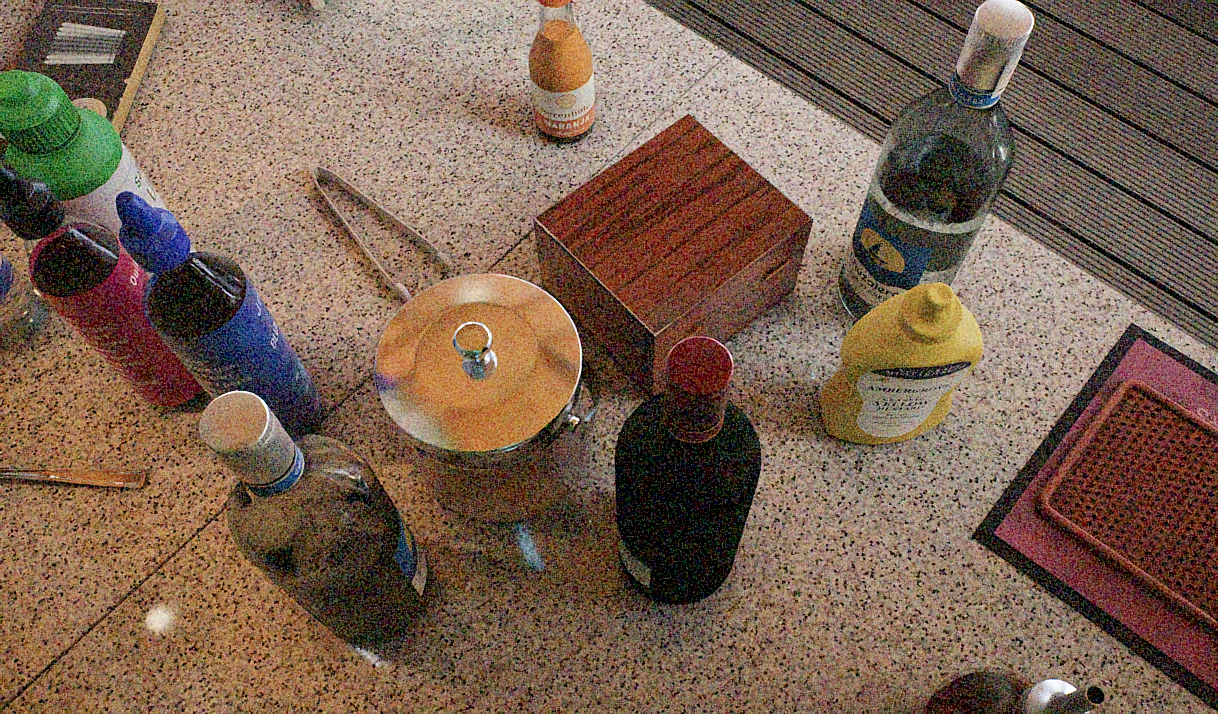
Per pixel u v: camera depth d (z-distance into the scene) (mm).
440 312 710
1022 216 2052
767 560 793
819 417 846
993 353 871
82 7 1029
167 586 789
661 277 778
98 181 740
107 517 814
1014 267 908
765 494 817
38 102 690
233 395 511
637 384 857
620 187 817
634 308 767
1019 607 775
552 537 803
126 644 770
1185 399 847
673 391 519
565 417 697
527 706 747
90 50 1004
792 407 850
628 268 783
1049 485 805
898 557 793
